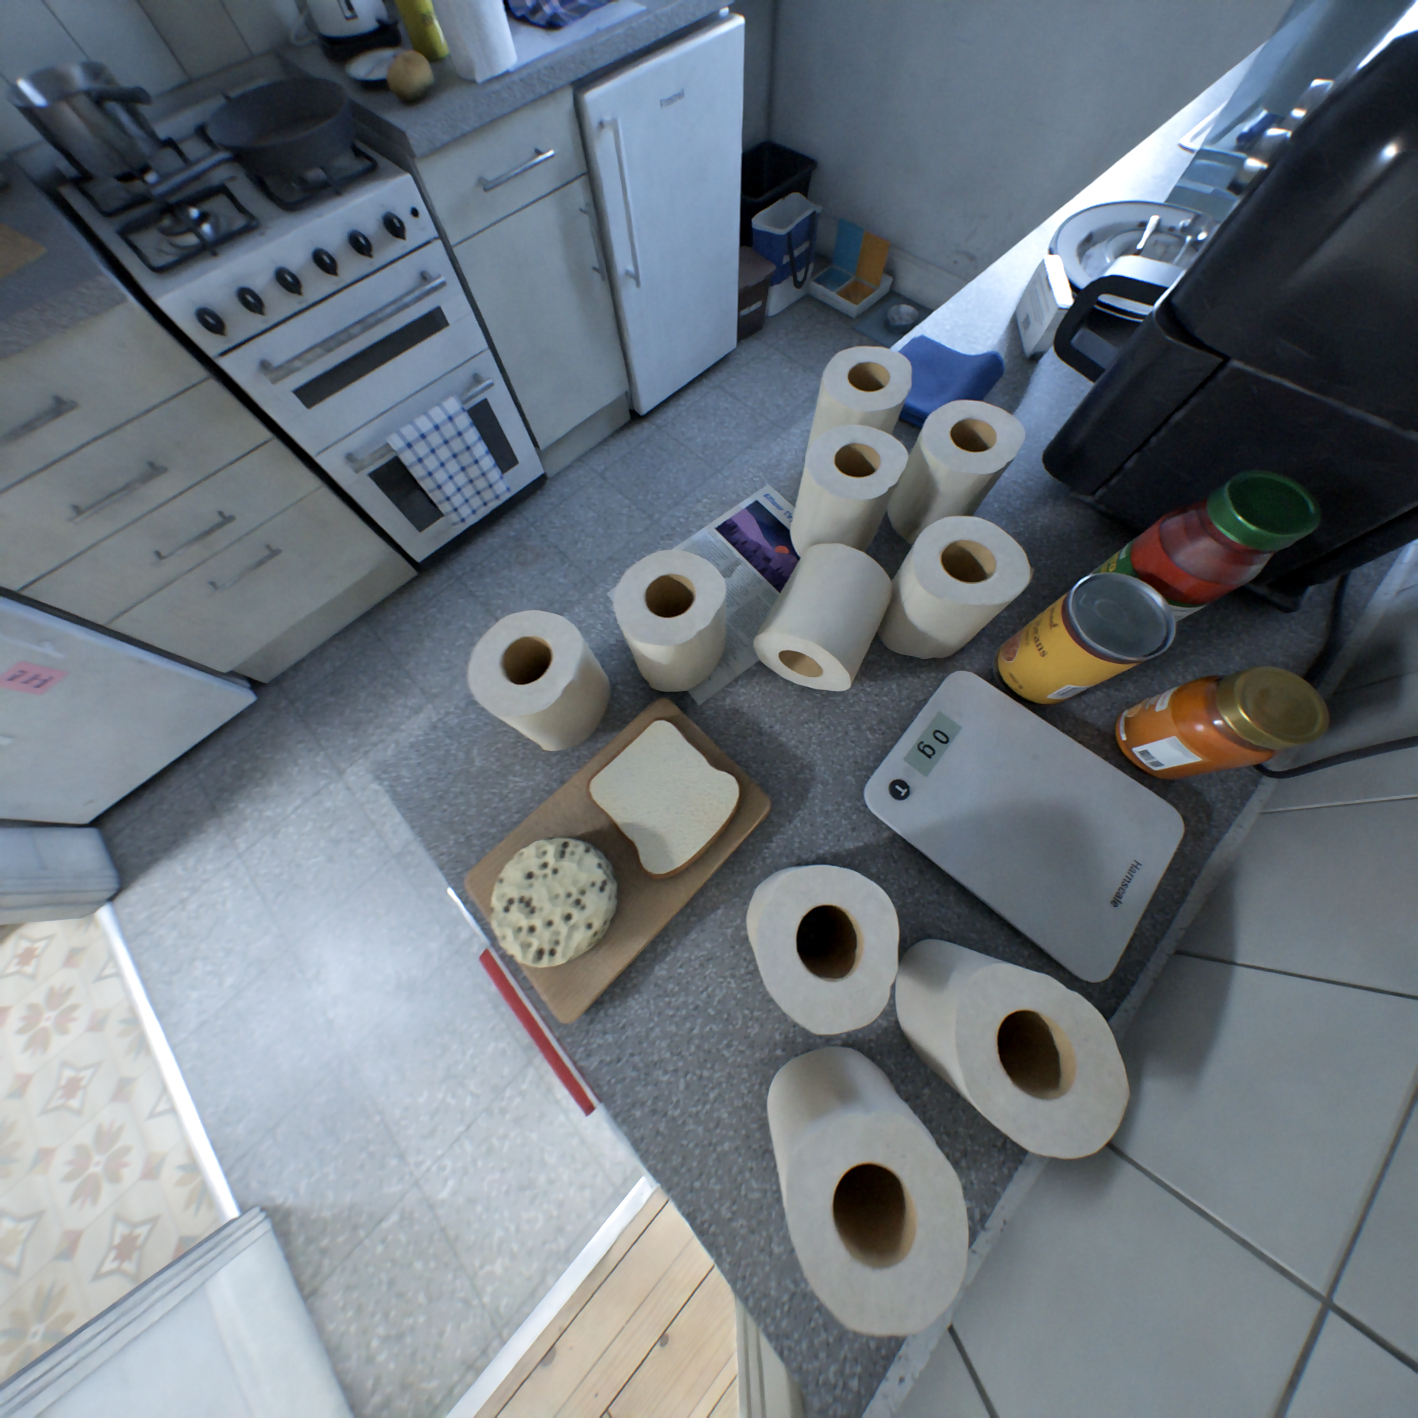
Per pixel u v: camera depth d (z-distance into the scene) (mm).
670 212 1369
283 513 1199
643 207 1307
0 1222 1052
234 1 998
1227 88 820
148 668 1183
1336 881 301
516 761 441
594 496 1732
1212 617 461
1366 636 440
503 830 419
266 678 1500
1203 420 389
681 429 1832
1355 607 458
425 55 1001
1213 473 408
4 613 942
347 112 881
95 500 951
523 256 1201
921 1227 239
